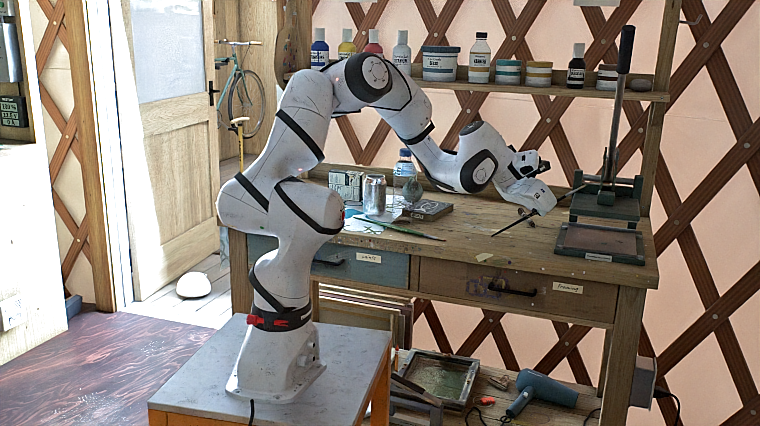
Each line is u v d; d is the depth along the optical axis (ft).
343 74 4.325
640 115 6.530
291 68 7.162
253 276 4.112
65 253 10.854
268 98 22.767
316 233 3.906
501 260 5.178
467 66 6.601
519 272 5.239
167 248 11.703
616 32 6.482
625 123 6.730
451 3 7.465
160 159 11.294
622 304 5.021
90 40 9.472
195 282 11.208
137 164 10.569
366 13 8.189
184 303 11.091
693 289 6.606
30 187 9.074
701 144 6.287
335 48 8.514
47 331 9.677
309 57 7.124
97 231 10.304
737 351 6.334
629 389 5.181
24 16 8.650
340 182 6.539
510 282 5.287
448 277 5.464
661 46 5.870
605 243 5.287
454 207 6.467
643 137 6.521
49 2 9.582
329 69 4.491
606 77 5.871
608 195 5.212
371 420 5.003
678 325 6.780
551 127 7.116
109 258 10.413
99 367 8.996
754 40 5.821
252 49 22.481
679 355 6.712
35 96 8.969
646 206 6.276
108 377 8.752
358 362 4.431
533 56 7.202
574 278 5.097
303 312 4.168
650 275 4.813
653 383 5.086
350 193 6.540
